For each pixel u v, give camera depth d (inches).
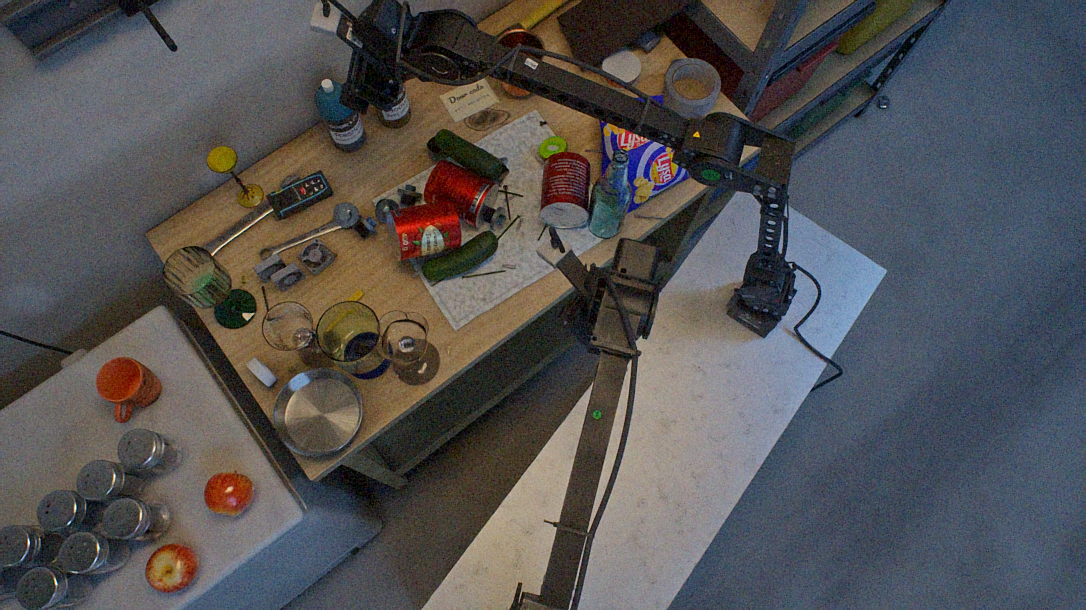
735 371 56.81
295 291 52.85
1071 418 87.36
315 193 54.06
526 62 38.64
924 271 92.79
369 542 81.33
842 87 80.97
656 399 56.00
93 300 56.32
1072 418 87.37
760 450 54.98
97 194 48.06
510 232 54.44
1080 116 100.47
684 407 55.86
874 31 74.74
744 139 39.87
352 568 80.46
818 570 81.46
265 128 53.75
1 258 46.92
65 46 37.53
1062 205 96.15
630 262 36.12
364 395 50.65
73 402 52.00
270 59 48.70
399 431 74.95
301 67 51.19
